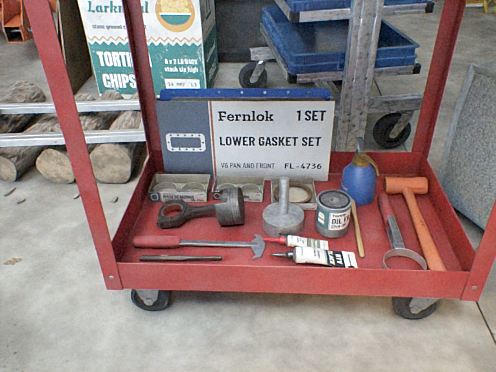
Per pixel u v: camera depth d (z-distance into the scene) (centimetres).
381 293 91.5
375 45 134.8
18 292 111.3
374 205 115.8
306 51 160.5
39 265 118.6
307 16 132.3
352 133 150.9
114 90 201.5
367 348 95.7
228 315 103.5
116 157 142.3
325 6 132.7
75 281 113.6
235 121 116.8
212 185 125.1
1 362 95.7
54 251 122.8
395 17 296.7
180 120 117.6
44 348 98.1
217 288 93.7
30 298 109.6
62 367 94.2
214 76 213.7
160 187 123.1
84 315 104.8
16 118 169.2
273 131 117.7
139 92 115.7
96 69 196.7
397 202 116.6
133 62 110.6
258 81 202.8
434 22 284.6
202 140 120.5
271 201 118.4
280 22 190.7
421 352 94.7
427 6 134.3
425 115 116.9
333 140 167.9
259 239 105.7
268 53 195.9
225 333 99.6
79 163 77.7
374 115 183.6
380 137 158.2
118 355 96.0
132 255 103.2
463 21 284.0
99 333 100.7
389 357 93.9
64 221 133.2
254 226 110.3
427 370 91.4
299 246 102.5
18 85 182.3
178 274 92.0
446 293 90.4
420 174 124.2
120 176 146.4
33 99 182.0
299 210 108.9
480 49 242.1
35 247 124.3
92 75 227.7
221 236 107.6
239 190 109.8
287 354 95.0
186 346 97.2
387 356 94.1
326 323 101.0
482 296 106.4
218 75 223.8
